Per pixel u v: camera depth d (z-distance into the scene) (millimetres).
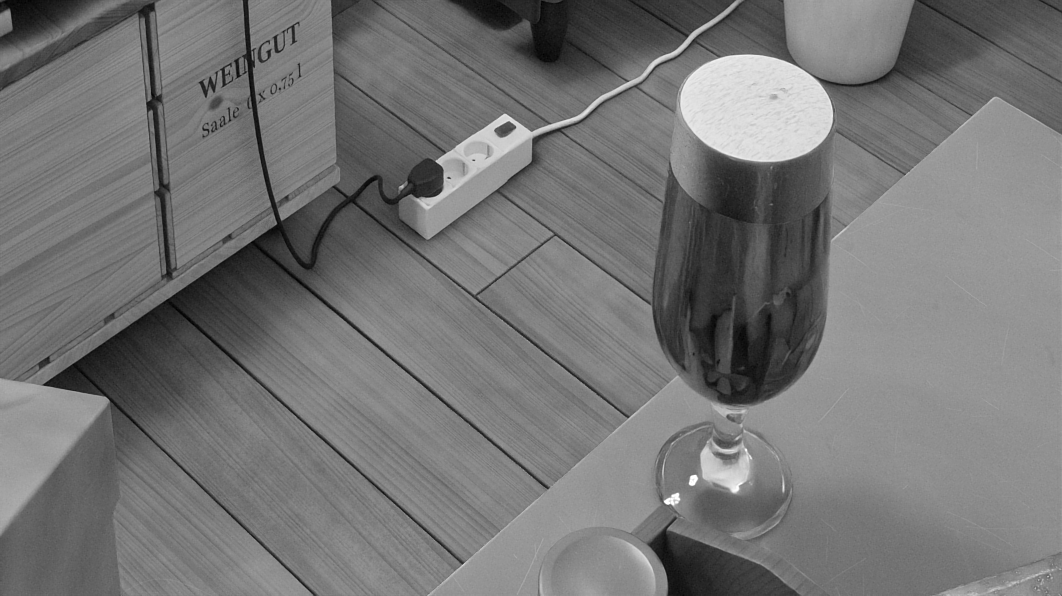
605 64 2880
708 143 909
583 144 2748
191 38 2266
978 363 1114
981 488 1048
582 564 857
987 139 1256
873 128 2795
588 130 2771
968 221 1199
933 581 1002
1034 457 1064
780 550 1013
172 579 2190
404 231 2609
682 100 931
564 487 1039
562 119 2786
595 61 2884
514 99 2818
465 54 2886
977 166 1237
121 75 2205
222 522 2249
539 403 2397
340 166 2698
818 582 999
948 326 1134
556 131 2767
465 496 2289
